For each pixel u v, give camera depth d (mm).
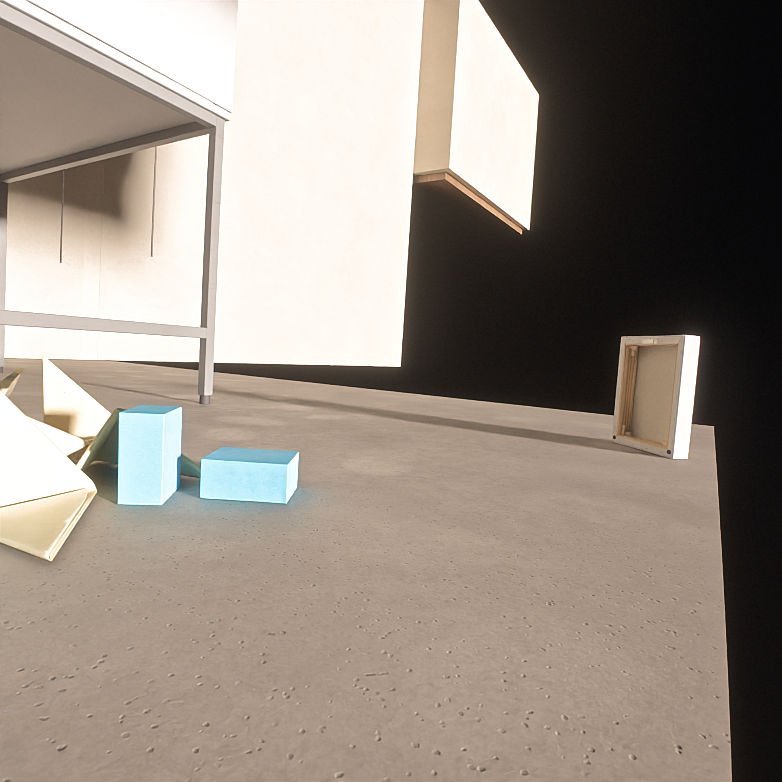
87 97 1361
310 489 665
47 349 3398
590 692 283
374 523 548
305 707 258
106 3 1124
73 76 1250
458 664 303
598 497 713
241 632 322
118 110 1434
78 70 1220
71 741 223
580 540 533
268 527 515
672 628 359
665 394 1135
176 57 1292
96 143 1692
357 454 910
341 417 1398
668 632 353
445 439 1136
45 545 409
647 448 1129
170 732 234
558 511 634
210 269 1473
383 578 415
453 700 270
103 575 386
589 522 596
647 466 962
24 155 1836
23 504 495
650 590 420
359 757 227
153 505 558
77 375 2244
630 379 1227
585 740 245
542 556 483
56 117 1497
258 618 341
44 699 248
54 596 349
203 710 250
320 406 1633
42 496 523
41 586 361
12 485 490
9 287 3174
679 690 288
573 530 564
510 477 804
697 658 321
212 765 217
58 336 3449
